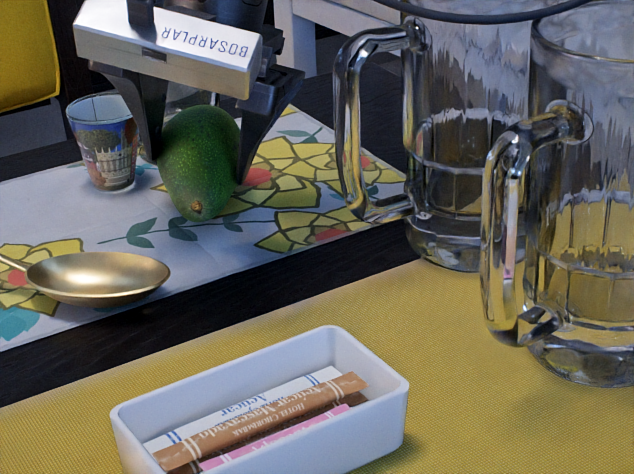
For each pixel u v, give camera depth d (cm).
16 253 71.1
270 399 54.1
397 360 59.9
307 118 87.8
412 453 53.5
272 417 51.9
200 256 70.1
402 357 60.1
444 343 61.1
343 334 55.8
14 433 55.7
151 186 78.7
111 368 60.4
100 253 67.4
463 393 57.3
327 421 49.9
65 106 126.4
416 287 66.0
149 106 69.7
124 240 72.2
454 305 64.2
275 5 115.4
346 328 62.6
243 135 68.2
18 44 120.2
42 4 121.3
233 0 63.5
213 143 72.6
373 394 54.6
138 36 56.6
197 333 63.0
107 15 57.1
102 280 67.0
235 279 67.8
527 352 60.2
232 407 53.7
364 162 80.8
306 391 53.3
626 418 55.1
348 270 68.2
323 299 65.3
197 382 53.2
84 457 54.0
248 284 67.2
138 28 56.8
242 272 68.5
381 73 95.6
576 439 53.9
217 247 71.0
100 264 67.4
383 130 85.6
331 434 50.2
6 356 61.7
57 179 80.1
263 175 79.3
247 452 50.1
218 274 68.2
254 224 73.4
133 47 56.8
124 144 75.8
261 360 54.8
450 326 62.5
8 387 59.3
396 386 52.7
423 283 66.4
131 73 64.8
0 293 67.2
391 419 52.0
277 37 67.4
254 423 51.5
